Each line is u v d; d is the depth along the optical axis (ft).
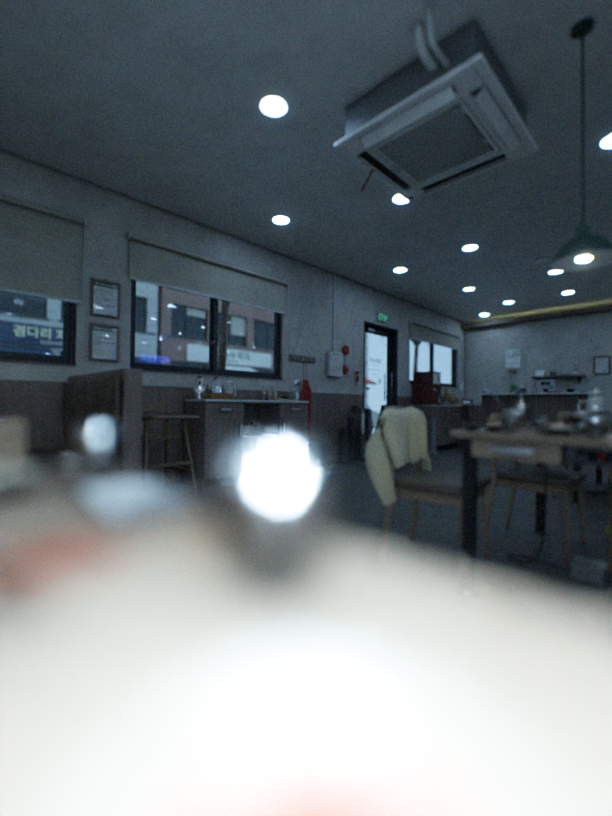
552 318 25.354
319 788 0.325
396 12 6.184
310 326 17.565
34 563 0.853
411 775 0.330
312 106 8.194
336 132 8.978
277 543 0.655
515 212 12.586
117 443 1.843
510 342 27.163
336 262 17.253
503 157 8.556
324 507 0.677
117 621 0.635
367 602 0.707
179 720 0.438
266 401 13.885
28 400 10.093
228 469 0.664
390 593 0.742
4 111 8.380
